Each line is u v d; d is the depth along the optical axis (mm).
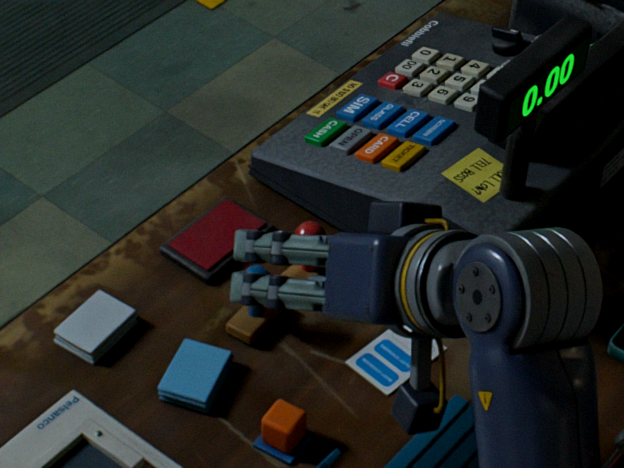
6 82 2870
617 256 1461
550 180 1380
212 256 1369
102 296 1310
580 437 839
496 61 1551
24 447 1188
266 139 1514
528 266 832
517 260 833
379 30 3158
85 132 2805
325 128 1457
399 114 1479
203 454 1222
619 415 1315
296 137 1459
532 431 830
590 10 1598
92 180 2715
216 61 3011
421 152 1416
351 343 1333
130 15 3076
